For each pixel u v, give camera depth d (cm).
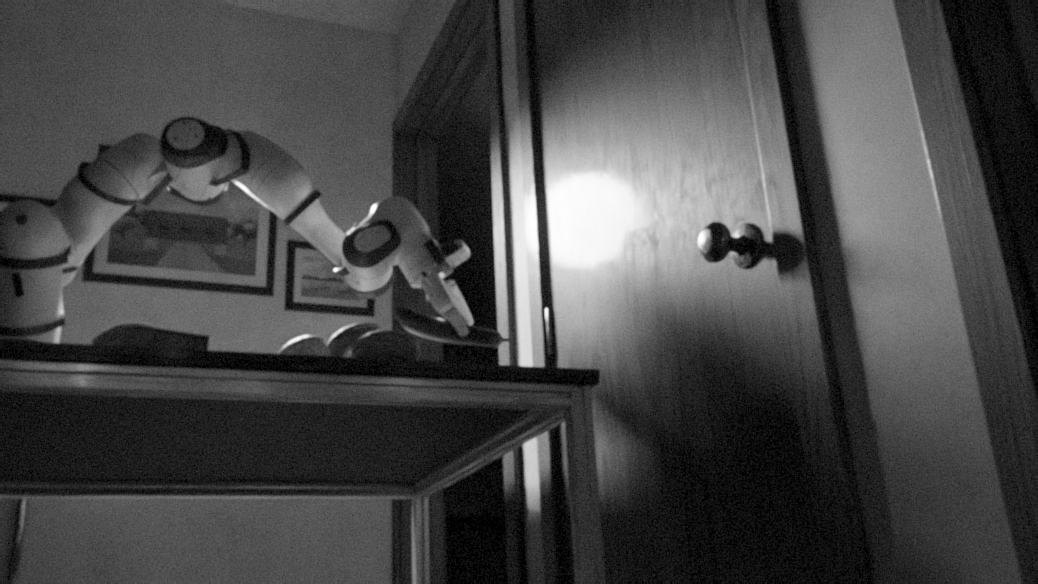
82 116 276.1
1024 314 80.0
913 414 92.0
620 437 148.0
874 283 98.6
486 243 505.5
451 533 529.2
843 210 104.1
